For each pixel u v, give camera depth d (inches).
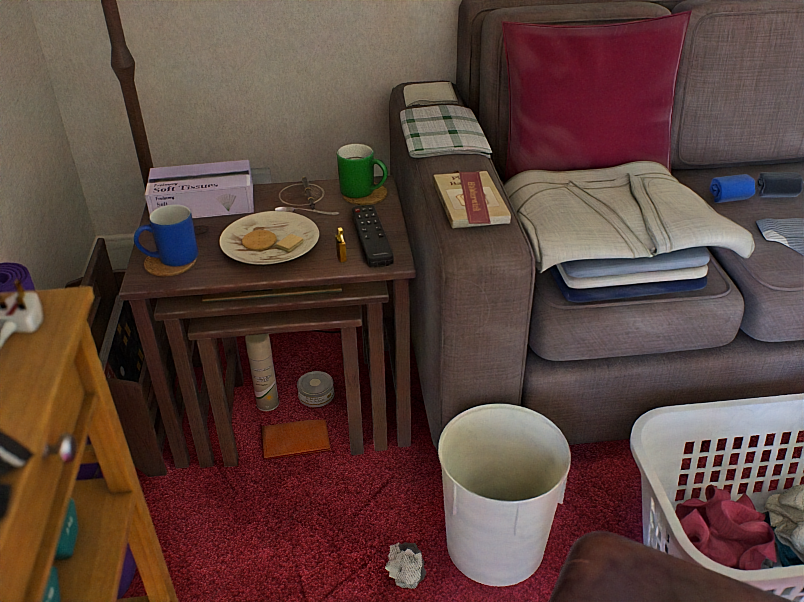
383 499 66.75
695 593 40.26
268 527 64.58
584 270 57.55
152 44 77.57
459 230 56.49
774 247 65.60
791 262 63.92
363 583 60.29
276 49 79.29
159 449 67.44
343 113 84.19
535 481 62.26
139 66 78.71
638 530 63.85
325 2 77.10
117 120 81.76
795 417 61.33
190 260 59.96
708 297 60.68
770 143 75.62
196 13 76.31
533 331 61.09
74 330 35.13
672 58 66.72
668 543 60.57
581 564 42.05
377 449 70.94
